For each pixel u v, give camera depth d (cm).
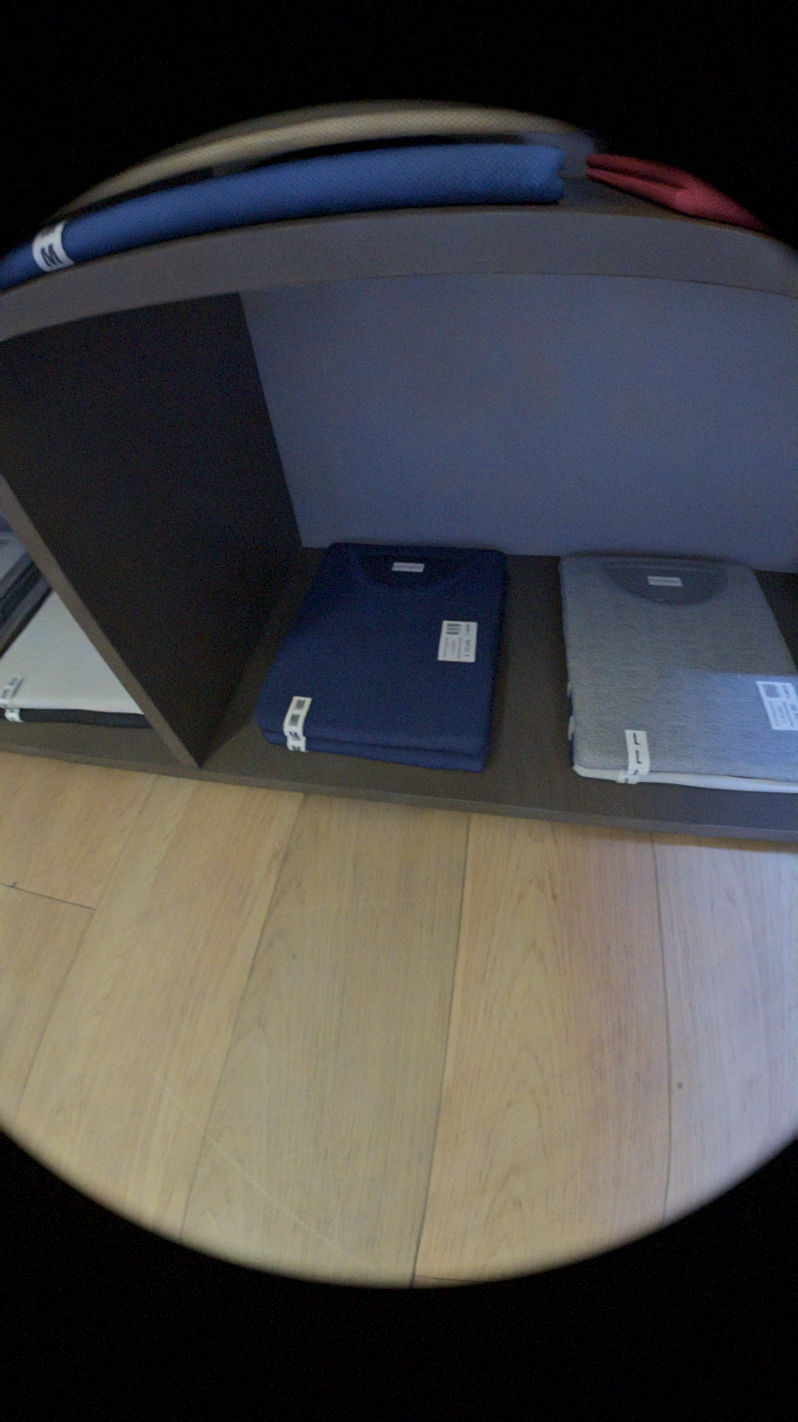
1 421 23.9
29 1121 38.1
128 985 46.4
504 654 53.6
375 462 57.7
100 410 30.9
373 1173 36.1
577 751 41.4
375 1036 42.7
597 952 45.6
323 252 15.7
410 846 53.6
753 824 39.8
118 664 36.3
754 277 13.8
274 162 25.9
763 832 39.7
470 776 44.9
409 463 57.1
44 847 56.3
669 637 47.9
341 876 52.2
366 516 63.5
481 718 43.9
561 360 46.1
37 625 57.1
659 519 57.0
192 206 16.1
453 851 52.9
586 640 48.5
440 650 49.0
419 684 47.3
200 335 40.4
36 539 27.8
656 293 40.0
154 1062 42.0
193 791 59.8
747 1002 41.3
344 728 44.5
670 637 47.9
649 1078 38.7
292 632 52.4
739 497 53.0
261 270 16.3
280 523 60.8
